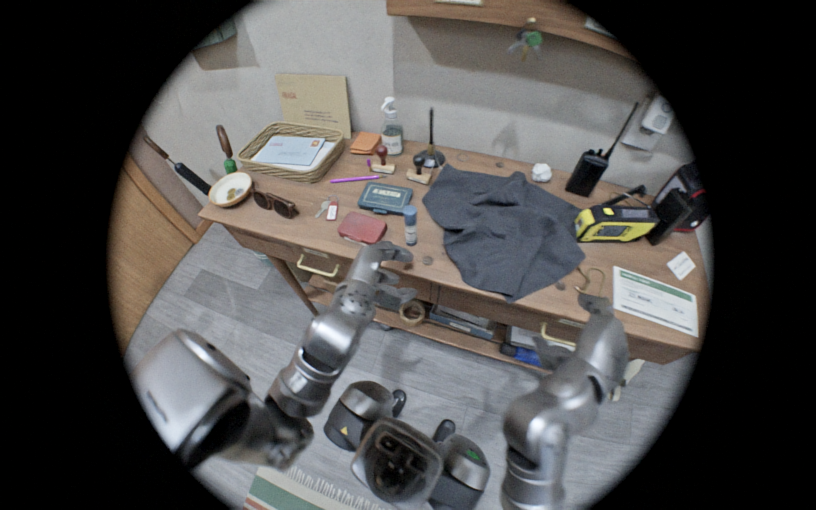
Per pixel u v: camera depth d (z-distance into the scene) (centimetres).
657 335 43.2
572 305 47.2
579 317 45.9
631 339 49.6
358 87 65.8
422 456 33.7
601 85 47.5
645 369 111.7
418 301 105.3
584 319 45.7
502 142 66.6
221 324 129.8
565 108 54.3
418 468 34.4
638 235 51.5
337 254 54.7
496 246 53.3
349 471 96.6
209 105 84.5
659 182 58.8
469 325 103.2
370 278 37.2
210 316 132.1
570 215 58.3
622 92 46.7
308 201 62.7
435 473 37.3
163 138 108.8
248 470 95.4
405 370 117.2
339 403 48.5
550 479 20.9
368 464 34.7
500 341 100.9
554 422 21.8
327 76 64.3
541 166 61.7
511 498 22.5
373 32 53.3
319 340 26.6
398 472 31.3
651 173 58.0
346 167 68.9
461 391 111.9
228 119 88.1
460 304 60.9
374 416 48.3
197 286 141.9
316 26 54.8
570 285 49.3
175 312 133.4
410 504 35.1
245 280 143.3
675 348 46.8
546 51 46.4
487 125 64.1
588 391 23.3
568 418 22.7
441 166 68.1
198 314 132.8
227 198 62.9
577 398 23.0
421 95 62.9
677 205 44.9
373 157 70.7
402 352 121.3
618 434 98.2
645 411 101.6
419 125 70.1
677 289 47.7
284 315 132.1
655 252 52.7
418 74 58.8
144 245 125.4
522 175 61.7
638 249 53.3
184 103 86.2
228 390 13.0
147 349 121.7
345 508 89.1
